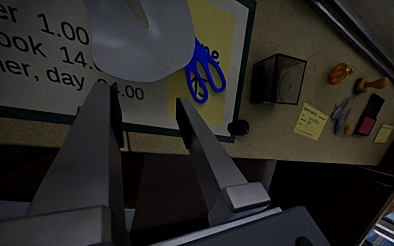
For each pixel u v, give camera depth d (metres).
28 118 0.204
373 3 0.373
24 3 0.167
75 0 0.180
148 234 1.278
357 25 0.367
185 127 0.082
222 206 0.055
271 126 0.399
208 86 0.287
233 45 0.276
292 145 0.469
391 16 0.419
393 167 0.830
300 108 0.417
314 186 1.243
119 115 0.073
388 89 0.575
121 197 0.057
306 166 1.299
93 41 0.193
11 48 0.175
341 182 1.058
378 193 0.883
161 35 0.220
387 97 0.597
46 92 0.201
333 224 1.123
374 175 0.895
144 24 0.214
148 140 0.282
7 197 0.370
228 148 0.369
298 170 1.375
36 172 0.881
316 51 0.360
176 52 0.224
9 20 0.167
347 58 0.414
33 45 0.181
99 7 0.187
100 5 0.187
